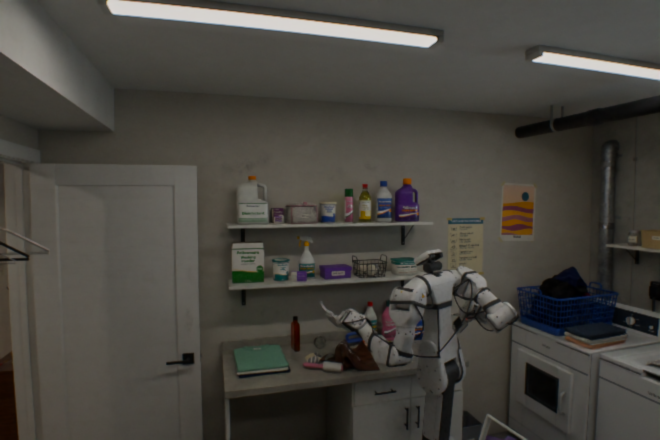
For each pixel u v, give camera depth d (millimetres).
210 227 2484
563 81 2165
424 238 2887
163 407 2326
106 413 2242
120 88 2303
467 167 2957
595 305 2994
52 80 1401
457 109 2873
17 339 2134
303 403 2698
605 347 2487
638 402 2163
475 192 2986
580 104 2677
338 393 2457
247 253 2396
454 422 2382
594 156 3263
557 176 3189
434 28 1514
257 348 2445
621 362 2261
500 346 3113
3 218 4148
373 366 2266
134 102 2333
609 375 2337
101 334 2219
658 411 2056
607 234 3067
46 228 2114
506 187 3057
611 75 2042
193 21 1449
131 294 2253
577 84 2216
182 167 2289
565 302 2755
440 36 1525
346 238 2727
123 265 2235
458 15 1403
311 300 2680
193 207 2316
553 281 2900
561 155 3191
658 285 2735
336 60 1873
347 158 2703
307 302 2673
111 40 1606
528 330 2912
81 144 2267
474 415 3078
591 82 2172
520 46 1680
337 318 2192
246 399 2592
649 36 1538
